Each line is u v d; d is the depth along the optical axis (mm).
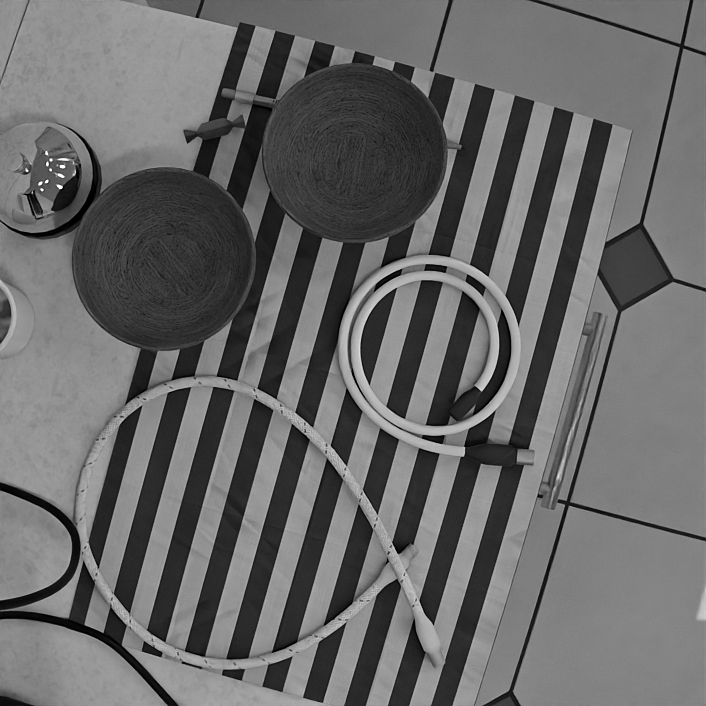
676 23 1606
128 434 684
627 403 1584
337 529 681
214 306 665
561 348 685
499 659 1570
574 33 1606
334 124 677
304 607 679
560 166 689
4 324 682
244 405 684
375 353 685
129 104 694
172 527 681
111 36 695
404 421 677
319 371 685
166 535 681
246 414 684
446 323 686
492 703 1569
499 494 682
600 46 1605
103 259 662
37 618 675
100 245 659
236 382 678
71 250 690
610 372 1586
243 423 684
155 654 678
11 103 694
